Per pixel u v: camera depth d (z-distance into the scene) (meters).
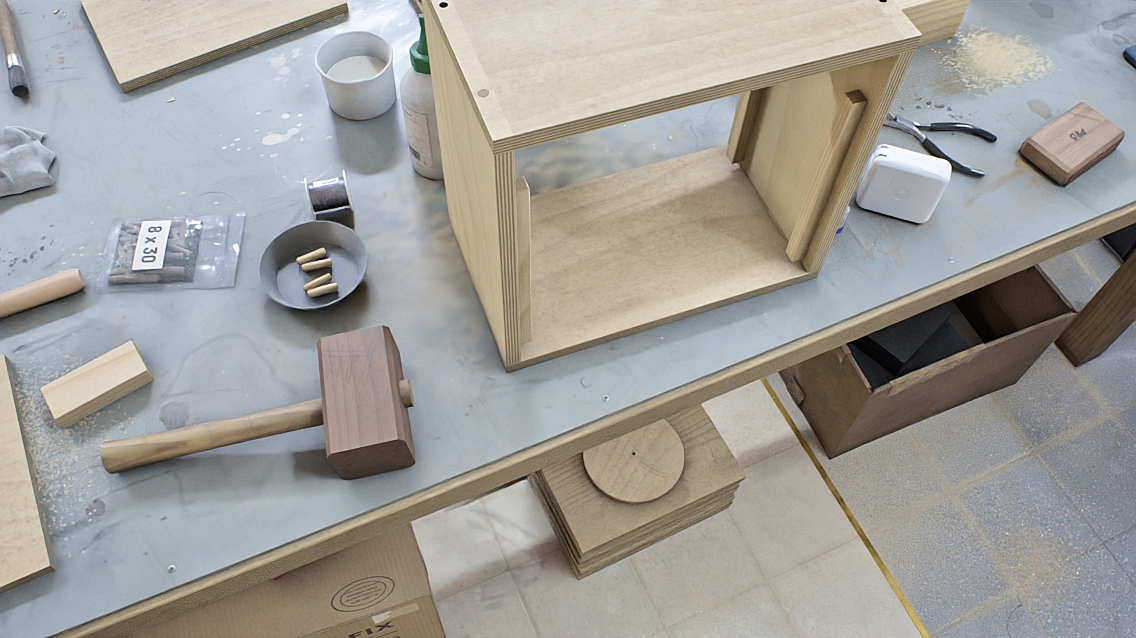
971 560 1.625
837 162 0.816
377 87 1.031
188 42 1.106
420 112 0.929
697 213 0.983
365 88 1.022
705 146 1.056
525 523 1.641
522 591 1.575
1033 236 0.999
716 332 0.920
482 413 0.864
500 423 0.859
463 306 0.928
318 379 0.878
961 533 1.652
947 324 1.784
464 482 0.831
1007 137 1.079
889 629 1.556
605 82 0.652
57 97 1.072
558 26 0.683
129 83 1.071
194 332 0.902
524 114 0.633
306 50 1.125
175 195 0.996
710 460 1.556
